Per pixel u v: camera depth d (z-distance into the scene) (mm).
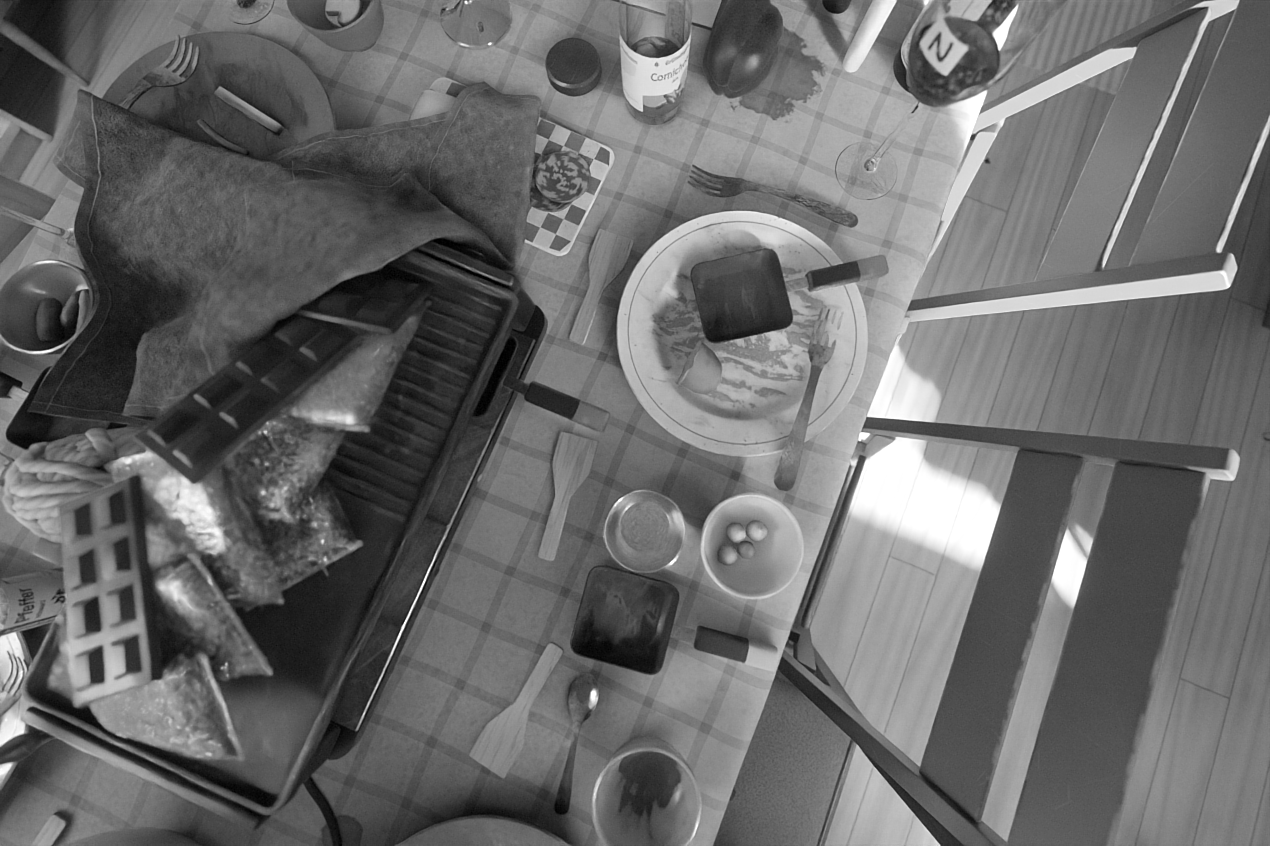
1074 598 1117
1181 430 1165
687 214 435
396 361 298
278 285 286
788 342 412
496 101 424
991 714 401
